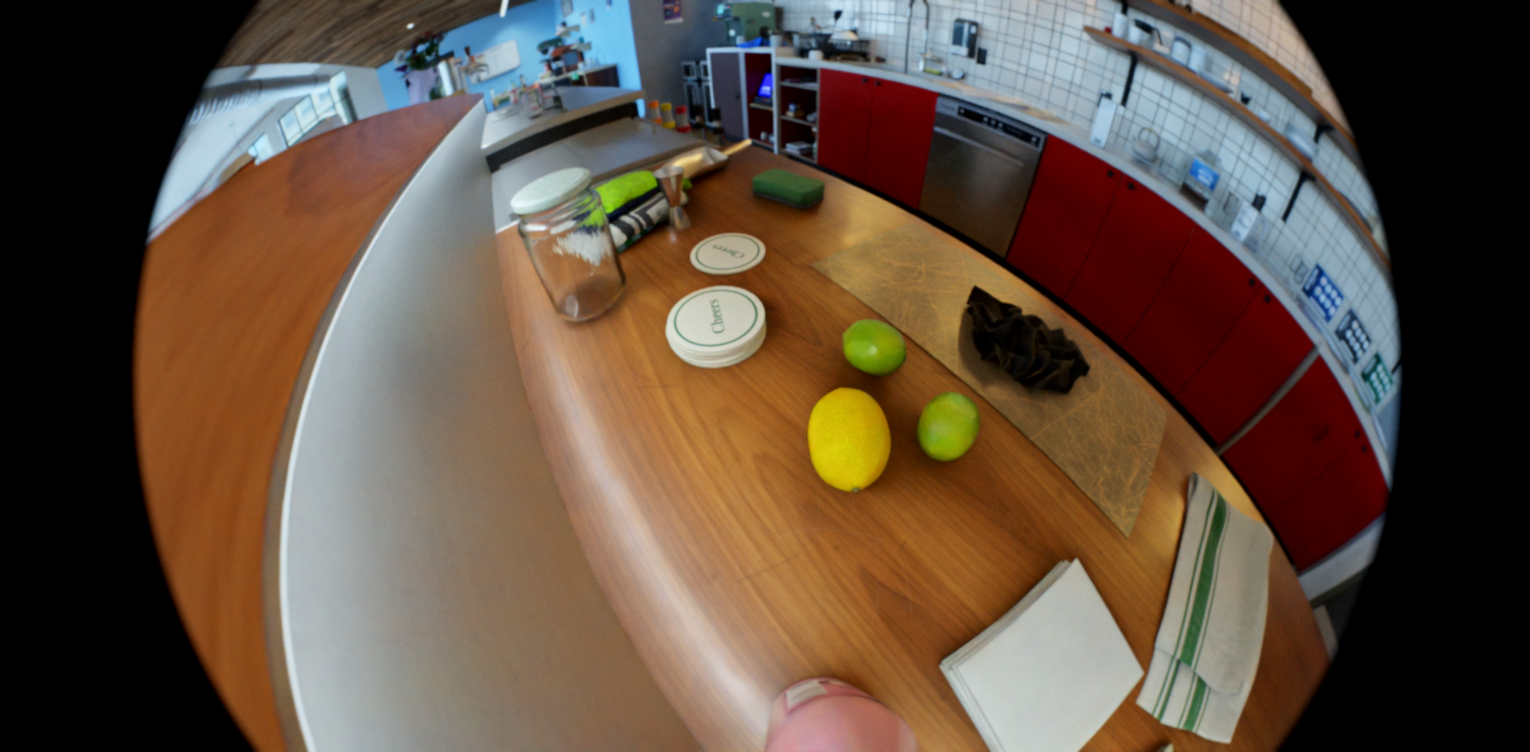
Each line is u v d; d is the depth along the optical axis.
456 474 0.127
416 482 0.094
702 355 0.338
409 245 0.158
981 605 0.207
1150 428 0.277
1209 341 0.849
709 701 0.179
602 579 0.230
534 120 0.953
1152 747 0.086
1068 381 0.307
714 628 0.211
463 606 0.082
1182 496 0.223
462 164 0.424
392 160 0.108
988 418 0.304
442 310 0.190
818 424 0.255
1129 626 0.166
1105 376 0.325
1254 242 0.583
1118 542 0.214
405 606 0.056
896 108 1.685
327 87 1.778
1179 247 0.846
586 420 0.316
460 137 0.462
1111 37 0.723
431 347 0.154
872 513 0.259
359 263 0.080
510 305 0.431
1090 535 0.224
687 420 0.314
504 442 0.210
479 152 0.723
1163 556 0.193
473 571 0.100
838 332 0.374
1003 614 0.200
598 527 0.255
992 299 0.393
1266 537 0.131
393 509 0.074
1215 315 0.789
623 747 0.099
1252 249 0.609
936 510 0.256
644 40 2.629
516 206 0.283
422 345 0.143
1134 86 0.898
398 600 0.055
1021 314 0.381
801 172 0.645
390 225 0.134
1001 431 0.294
